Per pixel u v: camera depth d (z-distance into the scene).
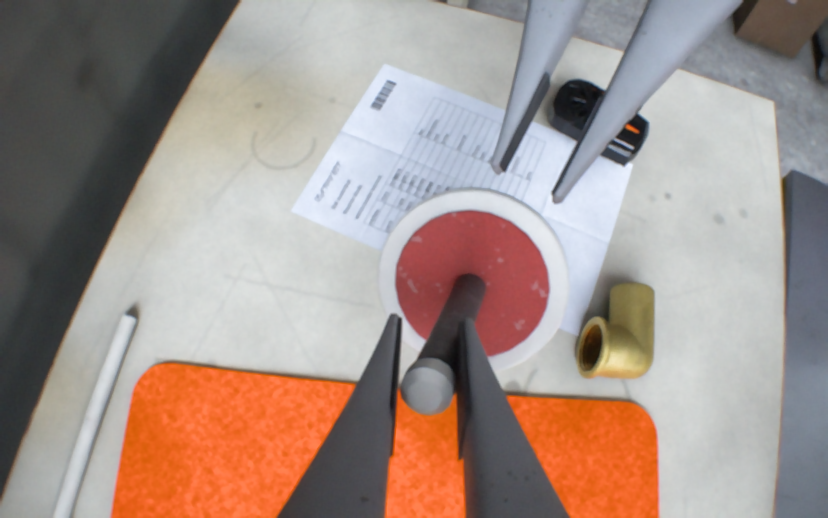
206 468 0.373
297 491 0.130
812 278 0.654
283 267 0.439
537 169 0.490
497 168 0.245
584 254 0.461
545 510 0.128
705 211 0.487
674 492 0.388
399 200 0.469
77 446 0.361
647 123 0.480
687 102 0.536
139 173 0.516
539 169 0.490
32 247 0.387
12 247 0.364
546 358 0.424
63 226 0.419
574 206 0.478
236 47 0.524
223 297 0.426
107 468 0.368
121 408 0.386
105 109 0.435
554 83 0.531
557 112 0.476
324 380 0.407
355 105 0.504
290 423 0.390
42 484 0.358
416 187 0.474
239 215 0.454
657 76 0.226
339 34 0.537
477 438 0.150
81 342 0.403
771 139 0.528
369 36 0.539
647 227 0.475
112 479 0.366
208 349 0.409
